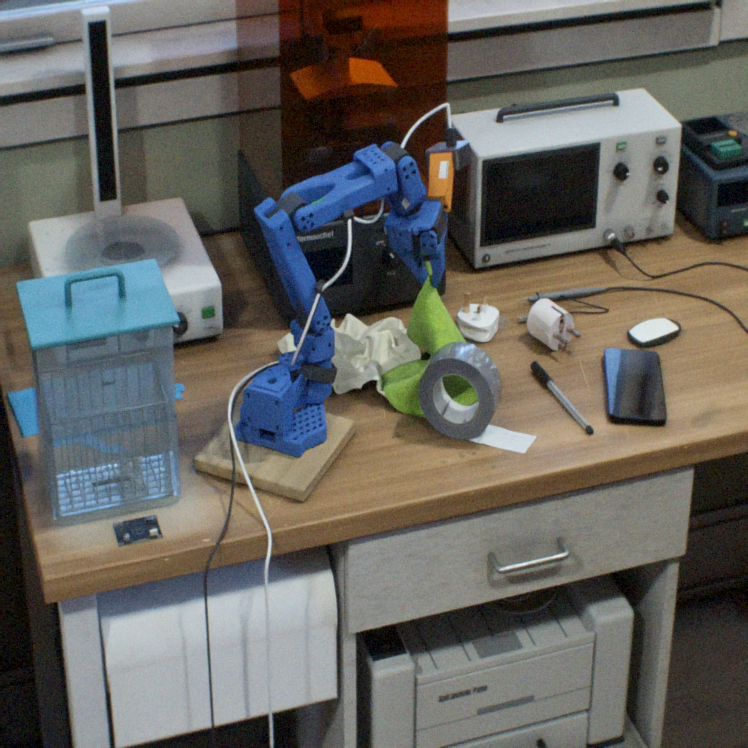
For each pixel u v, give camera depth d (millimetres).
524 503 2000
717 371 2149
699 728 2776
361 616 1991
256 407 1950
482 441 2019
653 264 2372
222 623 1966
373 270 2228
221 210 2453
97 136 2246
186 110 2354
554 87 2545
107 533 1878
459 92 2497
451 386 2064
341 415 2067
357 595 1977
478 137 2312
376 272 2231
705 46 2581
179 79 2334
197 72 2353
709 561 3032
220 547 1869
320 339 1971
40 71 2240
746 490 3010
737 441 2049
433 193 2003
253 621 1977
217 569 1987
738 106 2665
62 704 2631
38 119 2289
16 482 2442
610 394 2085
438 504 1941
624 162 2347
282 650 2005
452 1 2444
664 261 2379
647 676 2246
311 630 2007
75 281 1827
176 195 2420
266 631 1896
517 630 2199
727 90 2646
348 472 1972
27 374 2139
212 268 2195
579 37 2504
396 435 2033
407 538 1965
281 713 2452
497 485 1957
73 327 1802
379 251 2219
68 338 1784
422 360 2122
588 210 2358
